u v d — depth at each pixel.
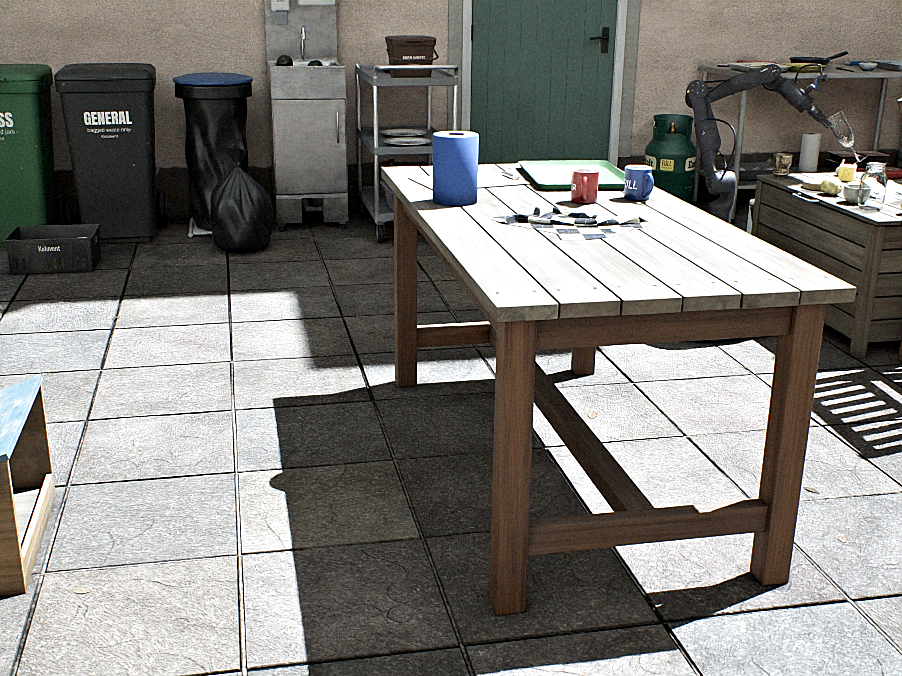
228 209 5.331
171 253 5.445
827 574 2.595
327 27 5.958
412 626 2.372
